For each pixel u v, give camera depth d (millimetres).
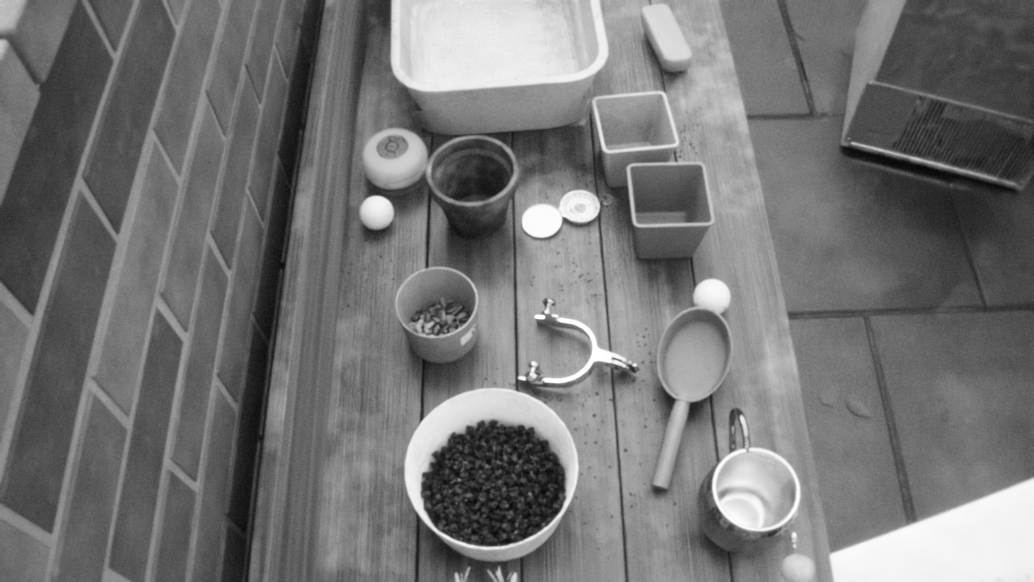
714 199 1151
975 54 1877
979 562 1050
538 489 929
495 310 1082
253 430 944
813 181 2222
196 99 802
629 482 963
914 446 1849
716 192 1156
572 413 1009
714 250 1110
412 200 1174
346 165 1172
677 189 1106
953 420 1873
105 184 615
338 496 972
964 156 2133
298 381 895
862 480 1818
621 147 1198
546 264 1112
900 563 1058
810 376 1948
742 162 1180
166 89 731
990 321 1991
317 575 927
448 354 1028
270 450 821
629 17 1333
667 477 943
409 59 1208
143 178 681
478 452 956
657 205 1129
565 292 1090
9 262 489
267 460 816
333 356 1061
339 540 946
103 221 618
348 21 1202
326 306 1033
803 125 2319
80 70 577
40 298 529
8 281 488
